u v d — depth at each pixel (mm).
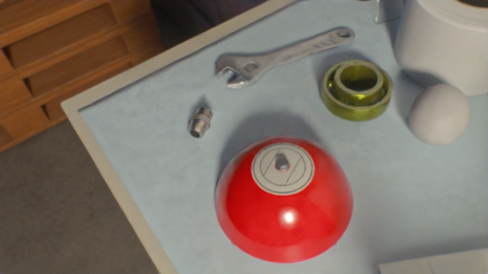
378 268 424
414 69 572
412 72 578
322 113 562
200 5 1814
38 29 1481
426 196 483
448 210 472
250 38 657
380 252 450
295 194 424
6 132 1746
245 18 685
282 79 603
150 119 576
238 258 456
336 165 467
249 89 596
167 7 2071
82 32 1627
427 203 478
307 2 698
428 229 461
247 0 1443
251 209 432
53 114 1786
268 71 613
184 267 455
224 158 532
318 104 572
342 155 523
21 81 1566
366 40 637
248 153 463
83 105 599
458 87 552
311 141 485
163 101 593
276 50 638
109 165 537
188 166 528
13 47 1603
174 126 566
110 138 562
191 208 495
